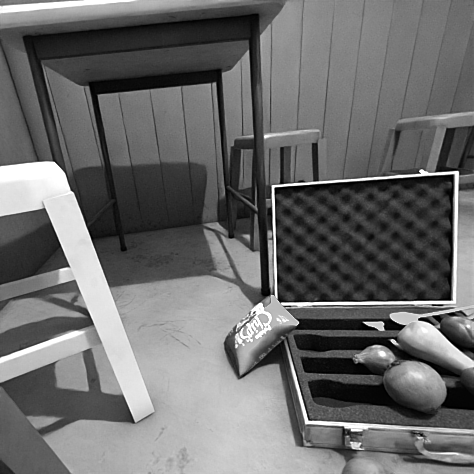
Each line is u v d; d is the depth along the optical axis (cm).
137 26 56.4
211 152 142.4
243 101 134.7
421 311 60.8
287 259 67.6
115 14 51.4
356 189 64.1
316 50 129.9
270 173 150.8
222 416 48.6
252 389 53.0
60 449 46.1
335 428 40.0
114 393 55.4
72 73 85.7
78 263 37.4
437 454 38.2
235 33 58.1
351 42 130.5
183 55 79.7
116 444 45.9
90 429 48.8
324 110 141.3
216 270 101.4
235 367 57.6
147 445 45.2
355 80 137.5
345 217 64.6
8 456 23.1
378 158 155.3
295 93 136.3
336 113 142.6
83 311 84.7
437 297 62.9
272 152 146.4
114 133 133.1
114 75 93.6
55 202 34.3
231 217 126.6
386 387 41.9
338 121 144.4
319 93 137.7
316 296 67.2
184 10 52.1
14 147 113.8
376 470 32.8
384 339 55.1
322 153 105.7
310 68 132.7
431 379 38.3
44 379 60.8
